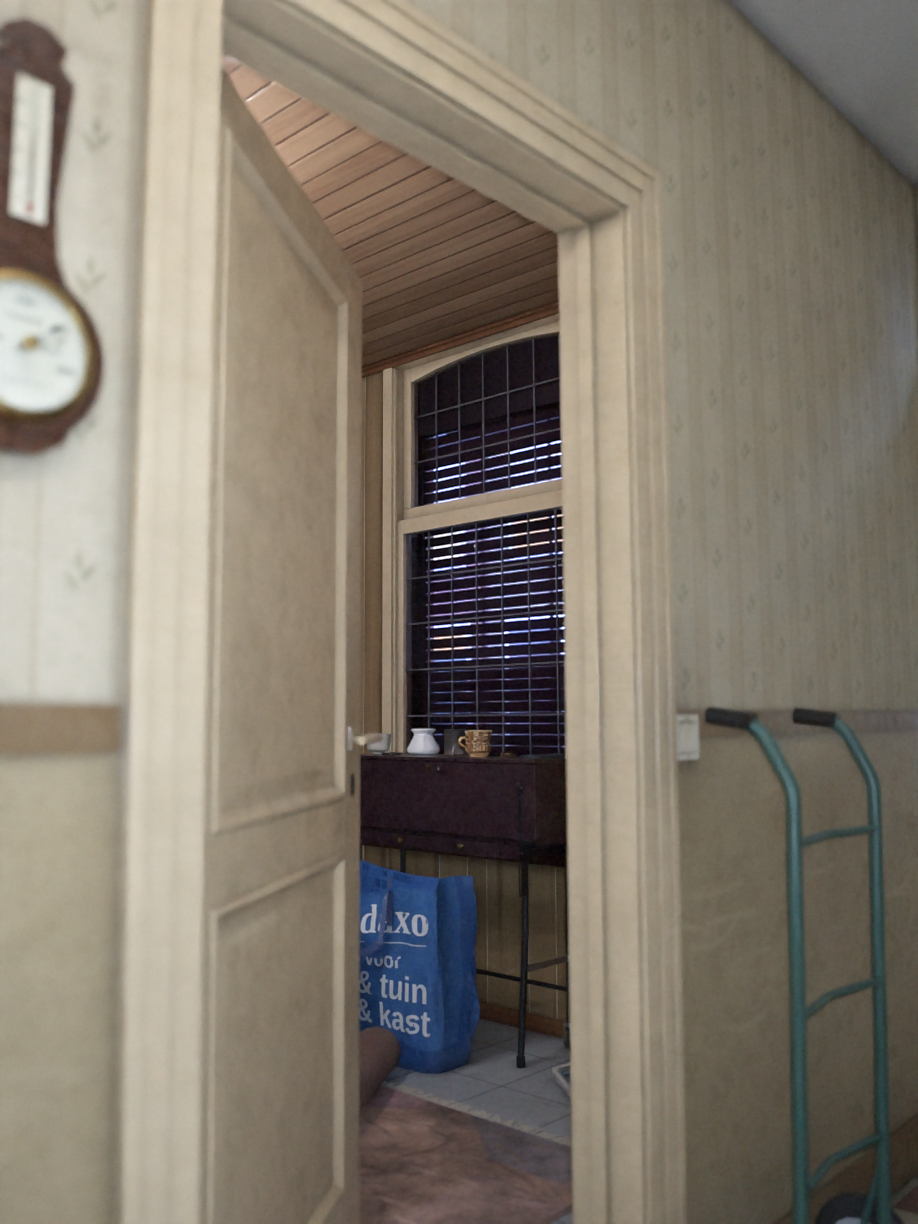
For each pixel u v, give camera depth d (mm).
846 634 2515
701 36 2207
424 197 3208
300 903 1755
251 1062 1516
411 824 3880
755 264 2307
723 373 2159
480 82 1619
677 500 1988
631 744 1826
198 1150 1135
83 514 1106
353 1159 2001
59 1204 1030
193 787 1166
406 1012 3454
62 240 1110
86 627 1099
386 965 3530
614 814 1839
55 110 1088
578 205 1899
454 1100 3164
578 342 1967
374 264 3680
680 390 2027
